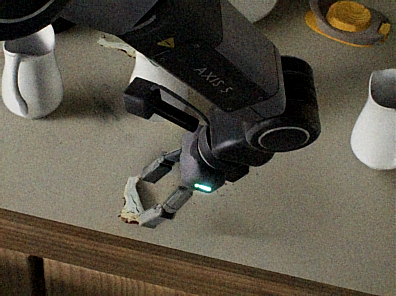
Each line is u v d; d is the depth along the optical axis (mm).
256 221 785
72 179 813
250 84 518
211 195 809
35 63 827
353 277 737
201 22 460
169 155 726
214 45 476
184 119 641
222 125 618
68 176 816
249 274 731
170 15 441
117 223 770
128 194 793
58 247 762
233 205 800
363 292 724
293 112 564
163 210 710
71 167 826
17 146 846
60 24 1011
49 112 871
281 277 731
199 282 743
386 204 816
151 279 758
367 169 857
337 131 904
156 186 813
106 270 766
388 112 797
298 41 1045
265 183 828
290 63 583
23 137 858
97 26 425
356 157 871
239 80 513
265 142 585
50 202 785
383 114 802
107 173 823
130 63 979
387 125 807
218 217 785
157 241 755
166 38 464
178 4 440
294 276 733
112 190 804
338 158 867
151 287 793
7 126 870
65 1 389
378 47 1047
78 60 976
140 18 435
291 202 809
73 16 411
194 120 645
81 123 883
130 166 834
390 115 799
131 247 747
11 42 854
